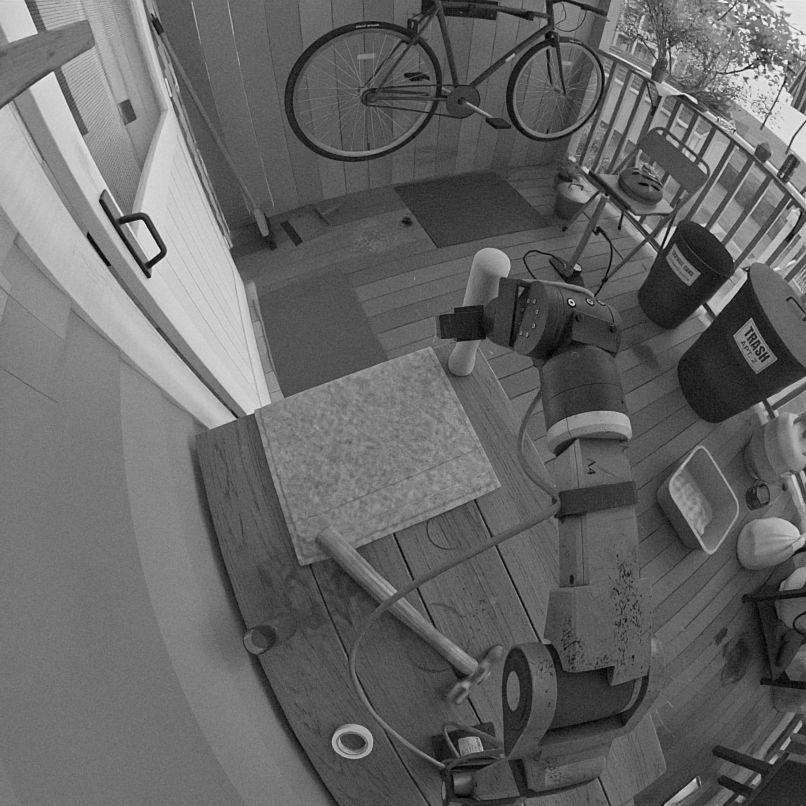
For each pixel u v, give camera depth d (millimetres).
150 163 574
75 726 103
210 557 474
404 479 533
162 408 511
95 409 318
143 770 129
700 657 941
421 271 1703
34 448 200
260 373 1363
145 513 357
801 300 933
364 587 449
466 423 571
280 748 336
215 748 230
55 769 63
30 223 213
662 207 1400
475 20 1150
